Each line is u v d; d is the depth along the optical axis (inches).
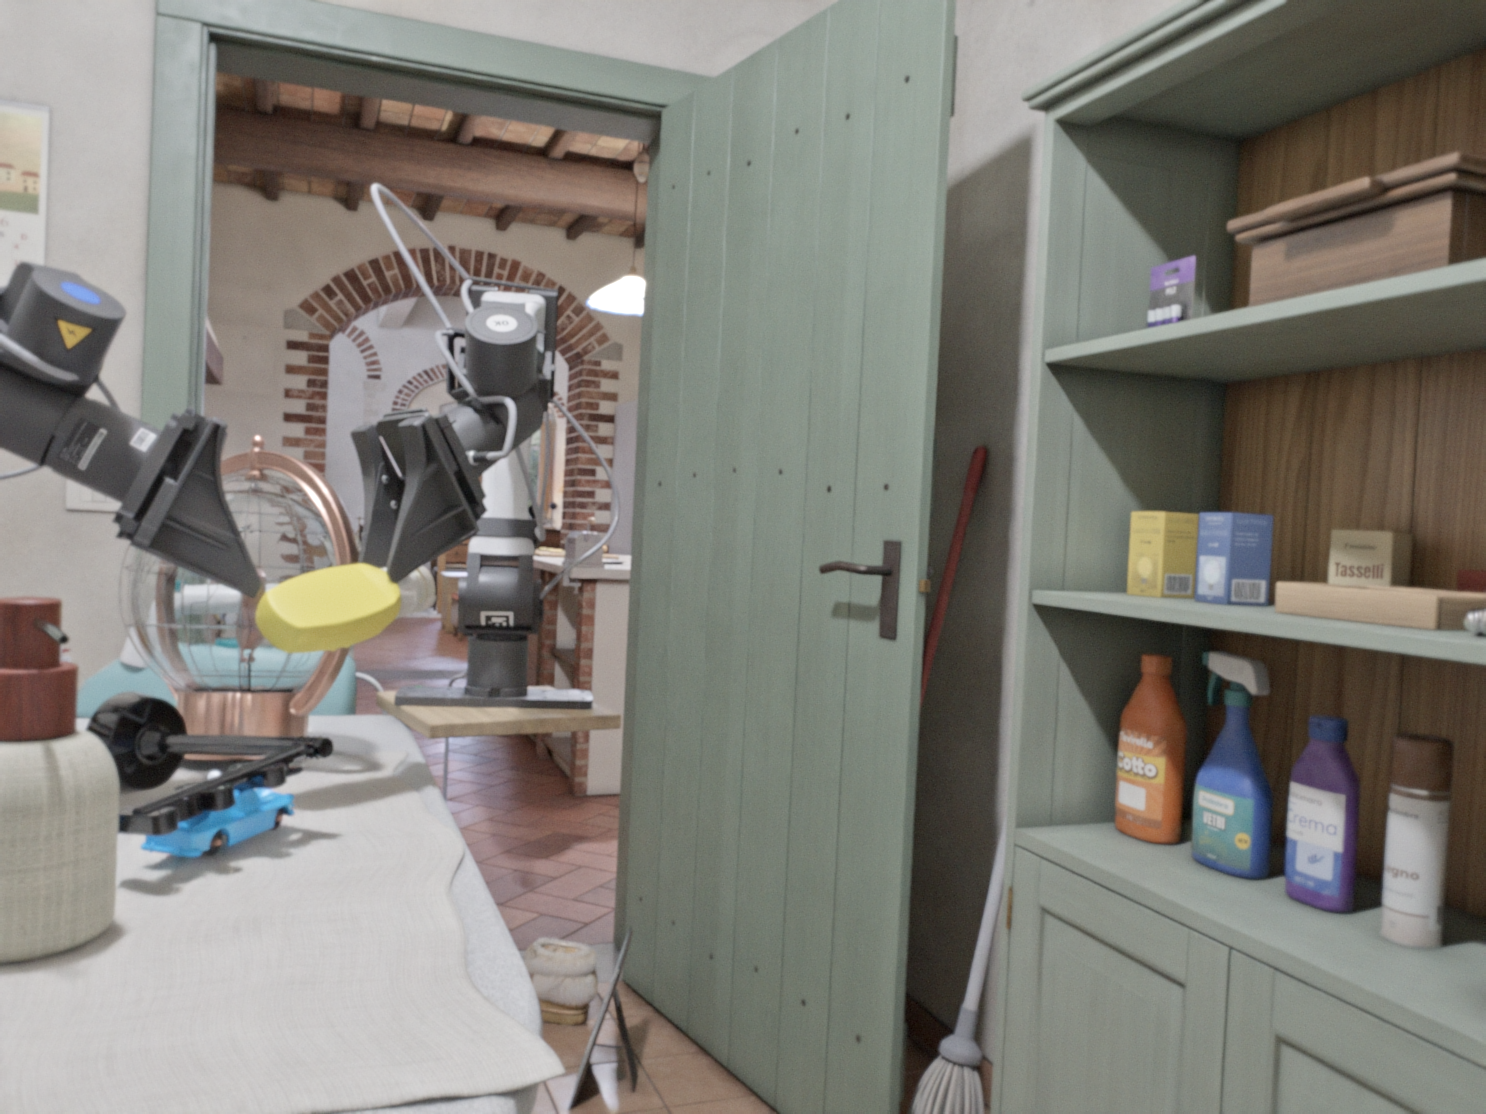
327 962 21.45
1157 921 53.21
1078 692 65.09
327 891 25.38
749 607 90.60
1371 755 57.73
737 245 93.81
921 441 73.27
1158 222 65.75
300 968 21.08
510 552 46.77
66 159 90.46
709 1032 93.98
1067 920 59.46
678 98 106.86
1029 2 88.65
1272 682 63.74
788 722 85.37
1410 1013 41.12
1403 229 46.91
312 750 29.12
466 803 172.34
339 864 27.34
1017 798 63.90
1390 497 57.26
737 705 91.70
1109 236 64.62
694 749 97.52
